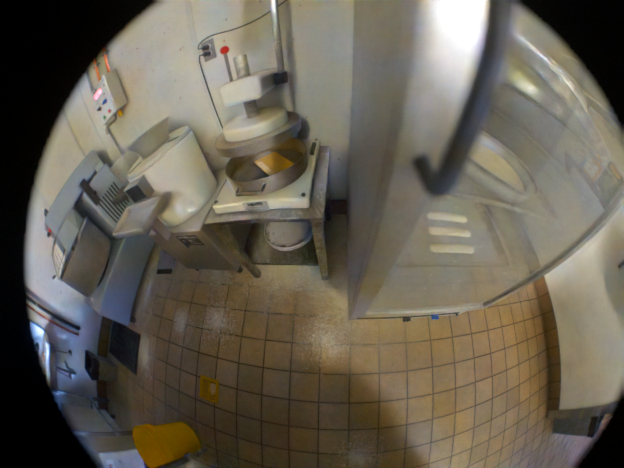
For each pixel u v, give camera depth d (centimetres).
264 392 79.0
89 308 56.8
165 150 43.8
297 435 68.0
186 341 88.6
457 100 7.9
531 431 43.8
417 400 76.2
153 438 29.4
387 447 63.7
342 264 115.7
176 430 48.6
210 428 63.2
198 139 73.4
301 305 103.2
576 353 42.4
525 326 88.7
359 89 32.4
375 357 89.2
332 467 58.1
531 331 85.9
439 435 63.6
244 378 81.9
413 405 75.0
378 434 68.1
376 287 38.8
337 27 33.4
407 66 7.2
